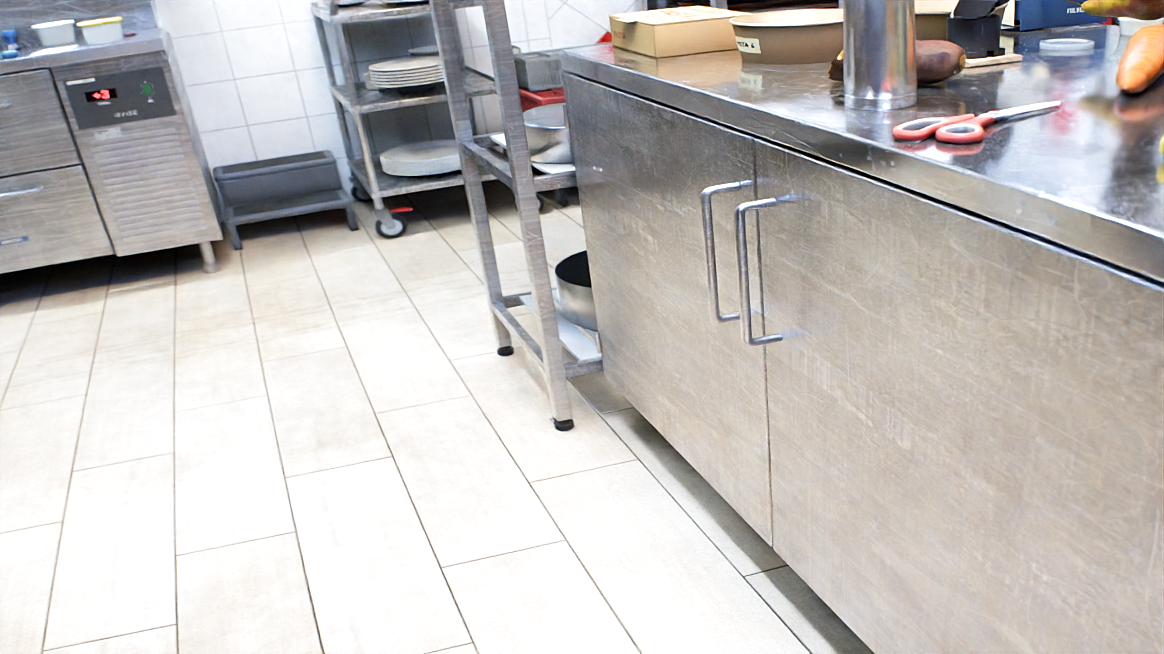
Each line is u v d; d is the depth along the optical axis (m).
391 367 2.473
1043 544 0.856
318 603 1.632
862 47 1.033
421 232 3.493
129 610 1.650
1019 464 0.860
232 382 2.474
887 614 1.169
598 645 1.482
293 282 3.129
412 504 1.892
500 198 3.806
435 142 3.699
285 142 3.801
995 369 0.856
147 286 3.229
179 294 3.125
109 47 2.809
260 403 2.350
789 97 1.161
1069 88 1.097
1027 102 1.044
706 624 1.503
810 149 1.044
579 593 1.601
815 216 1.071
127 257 3.554
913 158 0.883
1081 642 0.838
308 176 3.649
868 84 1.049
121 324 2.925
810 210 1.077
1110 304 0.708
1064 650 0.863
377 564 1.721
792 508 1.346
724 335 1.398
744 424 1.421
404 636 1.538
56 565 1.793
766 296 1.239
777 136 1.100
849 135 0.970
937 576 1.040
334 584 1.677
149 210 3.058
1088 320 0.734
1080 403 0.766
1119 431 0.733
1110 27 1.506
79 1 3.121
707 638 1.474
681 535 1.723
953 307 0.889
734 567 1.628
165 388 2.476
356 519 1.858
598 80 1.574
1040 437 0.823
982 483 0.920
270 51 3.636
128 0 3.160
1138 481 0.727
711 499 1.817
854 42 1.037
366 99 3.331
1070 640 0.852
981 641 0.990
